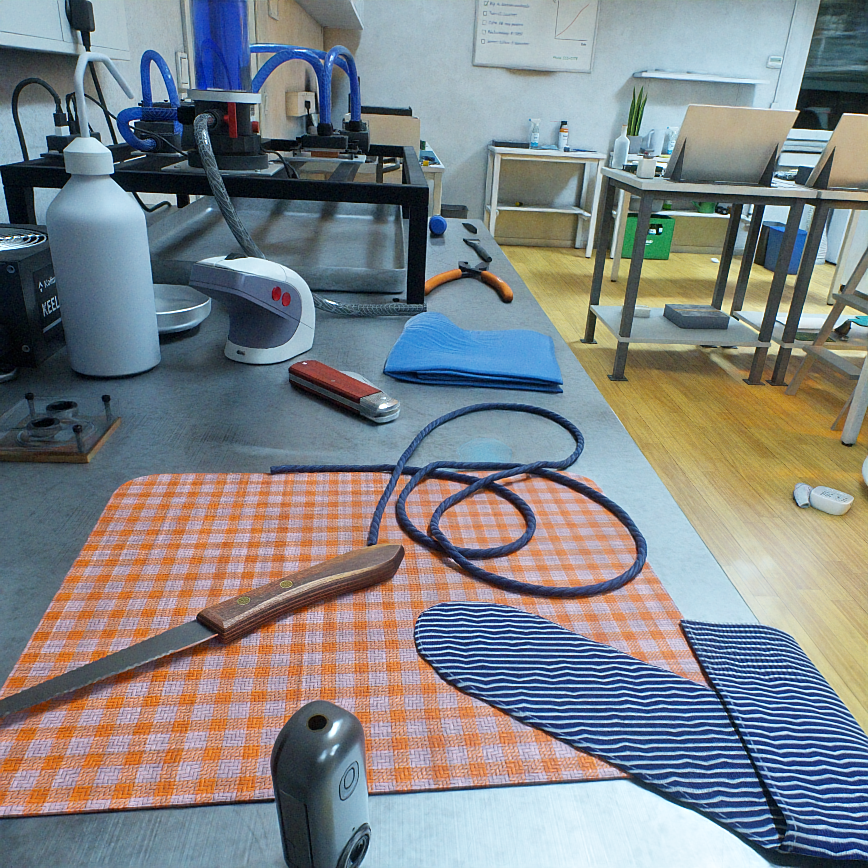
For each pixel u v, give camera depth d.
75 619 0.323
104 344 0.570
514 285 0.958
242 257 0.604
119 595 0.340
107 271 0.549
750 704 0.293
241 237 1.141
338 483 0.448
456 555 0.373
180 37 1.825
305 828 0.202
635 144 5.776
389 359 0.624
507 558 0.384
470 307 0.845
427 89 5.707
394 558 0.360
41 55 1.107
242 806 0.246
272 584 0.334
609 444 0.524
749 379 3.379
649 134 5.798
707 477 2.480
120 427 0.506
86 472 0.446
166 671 0.298
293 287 0.631
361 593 0.351
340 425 0.529
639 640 0.331
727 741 0.277
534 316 0.825
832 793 0.258
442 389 0.605
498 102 5.776
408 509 0.424
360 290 0.876
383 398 0.537
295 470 0.456
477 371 0.613
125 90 0.584
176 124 1.084
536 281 5.036
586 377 0.650
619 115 5.869
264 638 0.319
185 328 0.681
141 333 0.584
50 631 0.315
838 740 0.280
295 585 0.334
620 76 5.749
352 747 0.201
